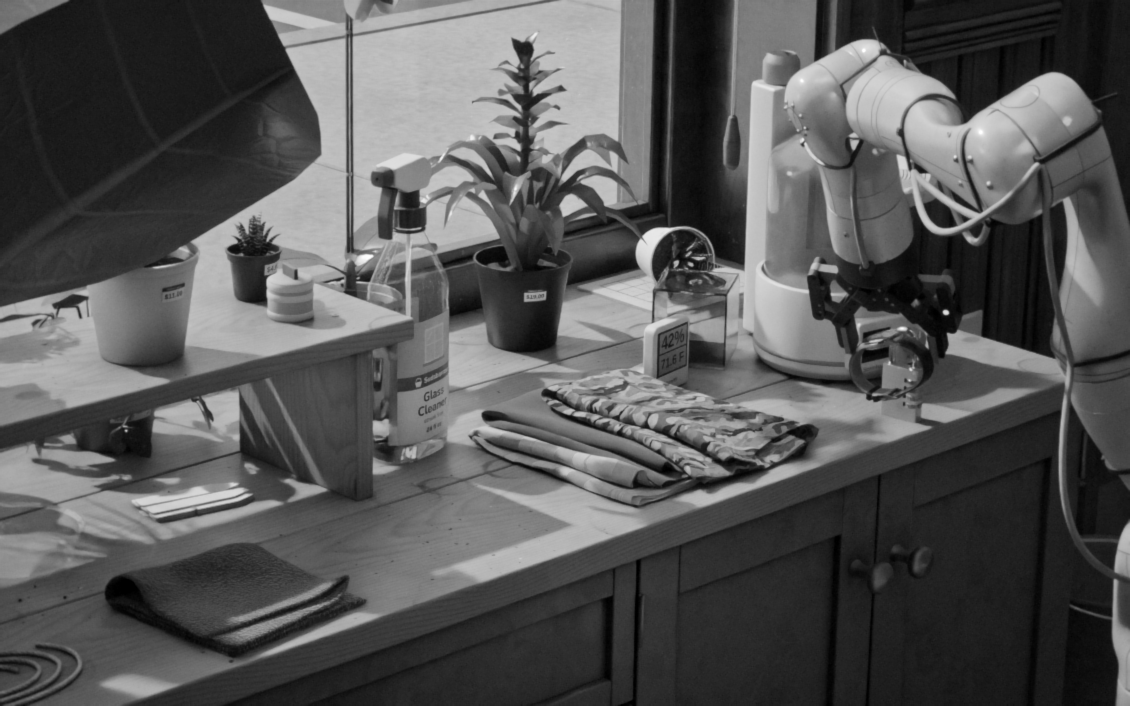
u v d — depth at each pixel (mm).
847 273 2728
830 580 2845
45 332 2582
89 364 2503
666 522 2631
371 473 2661
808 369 2981
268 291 2624
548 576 2542
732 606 2752
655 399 2827
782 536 2765
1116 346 2373
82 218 608
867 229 2678
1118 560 2544
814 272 2780
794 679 2843
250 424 2751
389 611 2427
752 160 3069
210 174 593
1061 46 3499
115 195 610
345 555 2539
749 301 3113
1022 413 2966
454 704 2527
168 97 629
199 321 2619
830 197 2674
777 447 2778
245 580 2455
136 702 2258
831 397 2947
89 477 2702
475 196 3020
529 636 2571
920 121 2402
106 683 2285
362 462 2650
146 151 622
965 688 3044
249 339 2574
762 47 3285
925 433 2862
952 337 3135
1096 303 2370
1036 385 2992
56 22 655
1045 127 2291
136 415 2755
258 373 2528
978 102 3426
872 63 2564
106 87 639
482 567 2519
